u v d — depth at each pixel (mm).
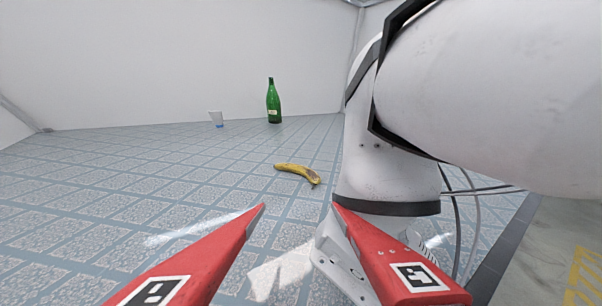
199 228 318
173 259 90
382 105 105
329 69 1178
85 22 586
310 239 311
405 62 77
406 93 76
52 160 499
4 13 508
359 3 988
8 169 446
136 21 638
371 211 154
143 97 784
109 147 600
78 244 276
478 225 261
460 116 56
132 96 763
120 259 259
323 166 571
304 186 460
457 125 58
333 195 224
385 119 113
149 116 840
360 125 162
